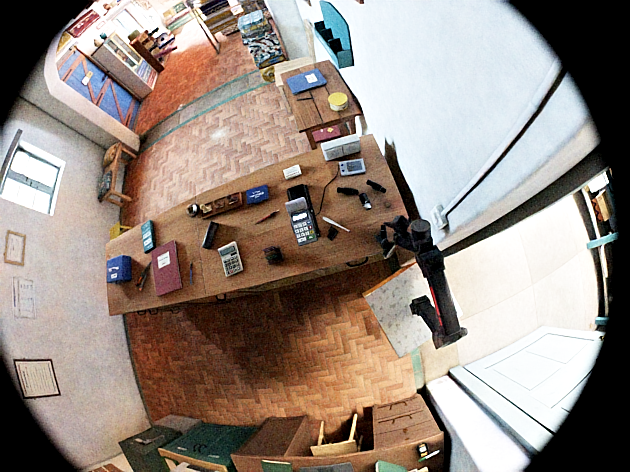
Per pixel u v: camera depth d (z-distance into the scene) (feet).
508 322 4.708
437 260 1.936
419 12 1.046
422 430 3.194
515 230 5.133
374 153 3.640
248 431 5.484
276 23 5.925
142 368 7.506
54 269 5.327
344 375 5.752
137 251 4.617
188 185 8.477
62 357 4.490
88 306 6.581
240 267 3.788
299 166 3.934
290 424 5.131
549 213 4.730
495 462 1.242
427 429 3.152
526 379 2.576
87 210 7.511
